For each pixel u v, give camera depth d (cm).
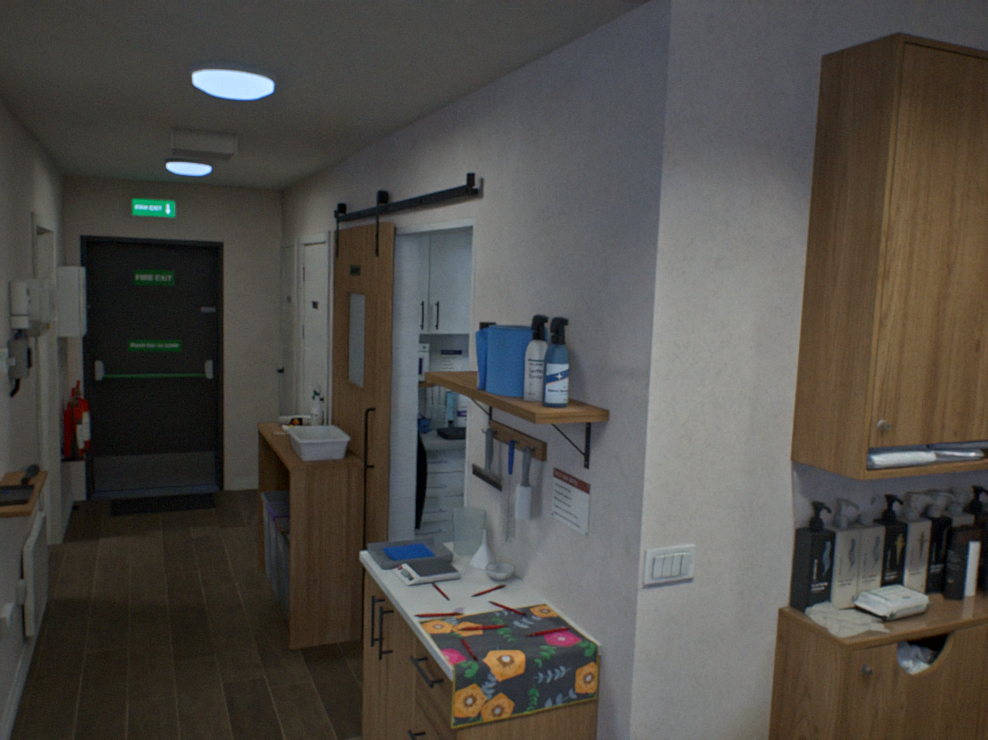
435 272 484.8
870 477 193.9
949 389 201.2
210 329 680.3
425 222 340.5
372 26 217.5
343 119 351.1
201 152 397.0
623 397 203.1
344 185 471.9
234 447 682.5
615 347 206.2
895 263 188.8
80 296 540.7
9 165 349.8
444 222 319.2
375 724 270.8
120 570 496.2
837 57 196.9
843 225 195.9
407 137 361.4
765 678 218.7
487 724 203.3
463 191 289.9
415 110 326.4
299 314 608.8
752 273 200.8
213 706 346.0
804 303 207.7
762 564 213.5
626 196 200.6
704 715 211.7
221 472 680.6
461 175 302.1
